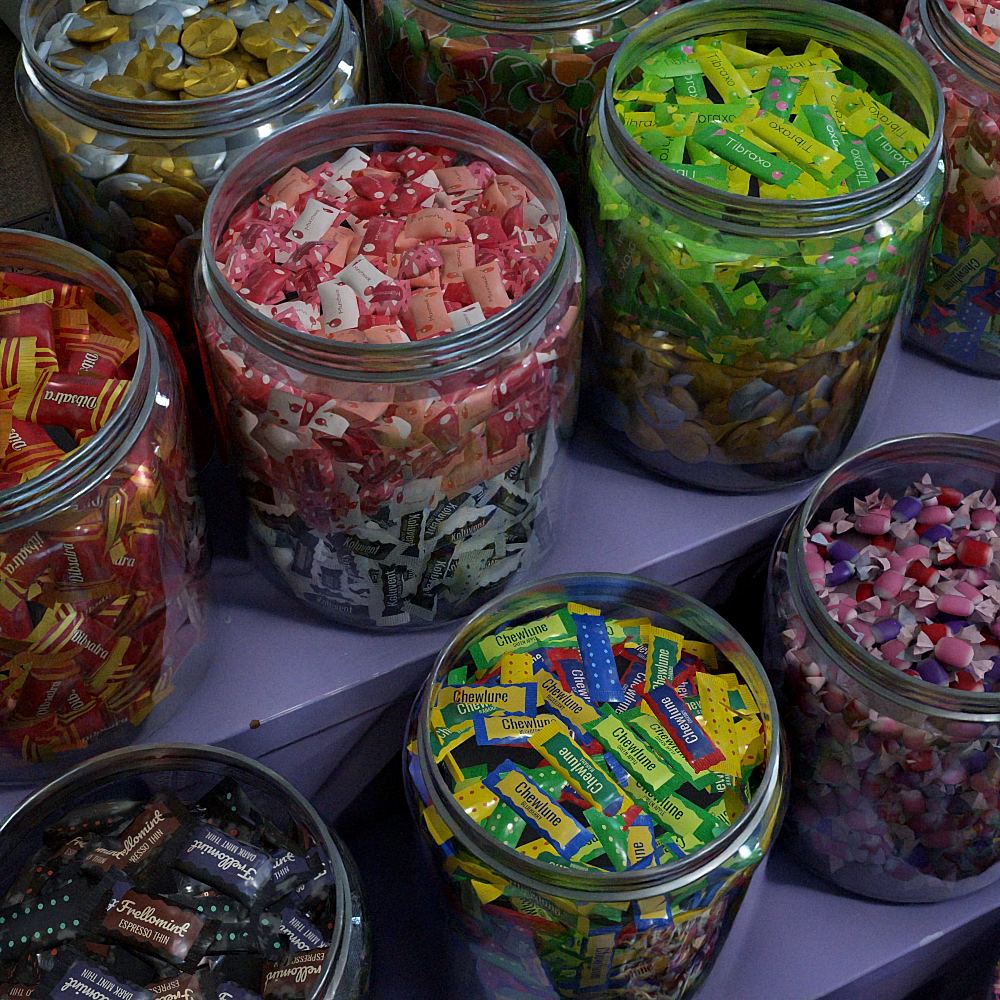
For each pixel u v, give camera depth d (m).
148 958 0.916
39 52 1.120
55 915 0.928
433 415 0.929
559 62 1.103
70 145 1.070
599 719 1.001
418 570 1.041
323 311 0.959
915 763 1.022
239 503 1.072
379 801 1.172
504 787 0.966
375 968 1.125
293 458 0.959
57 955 0.945
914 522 1.131
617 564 1.101
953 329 1.192
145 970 0.941
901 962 1.146
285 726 1.040
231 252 0.994
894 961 1.136
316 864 0.943
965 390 1.200
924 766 1.022
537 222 0.988
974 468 1.223
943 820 1.088
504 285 0.977
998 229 1.112
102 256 1.111
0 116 2.632
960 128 1.088
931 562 1.086
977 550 1.079
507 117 1.135
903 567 1.088
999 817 1.084
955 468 1.209
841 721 1.037
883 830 1.107
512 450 0.968
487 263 0.976
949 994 1.285
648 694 1.013
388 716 1.095
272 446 0.952
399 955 1.131
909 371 1.212
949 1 1.129
